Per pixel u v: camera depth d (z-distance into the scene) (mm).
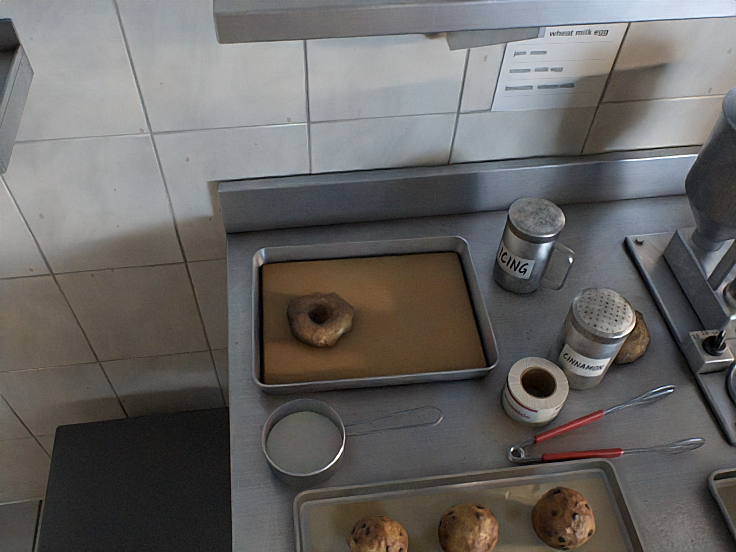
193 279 1078
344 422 789
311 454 754
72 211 929
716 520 729
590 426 795
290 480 729
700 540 714
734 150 745
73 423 1374
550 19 494
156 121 834
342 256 938
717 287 841
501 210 1020
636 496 743
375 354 836
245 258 945
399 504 726
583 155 976
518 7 483
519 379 781
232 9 457
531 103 895
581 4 488
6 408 1294
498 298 913
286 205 945
